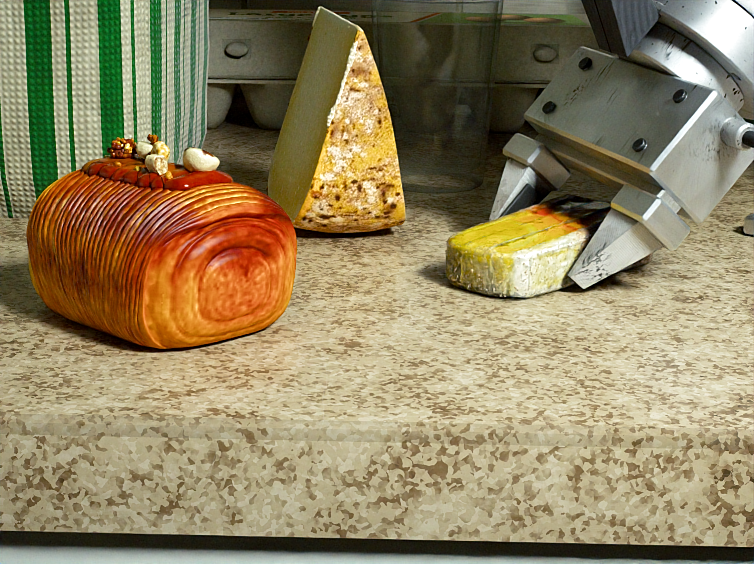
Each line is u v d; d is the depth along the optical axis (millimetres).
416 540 481
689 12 605
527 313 582
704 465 465
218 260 520
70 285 540
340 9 1052
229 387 495
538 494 469
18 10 681
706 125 587
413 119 953
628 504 469
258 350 533
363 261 653
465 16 985
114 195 538
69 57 686
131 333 524
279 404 481
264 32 933
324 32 715
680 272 645
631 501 469
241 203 530
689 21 604
